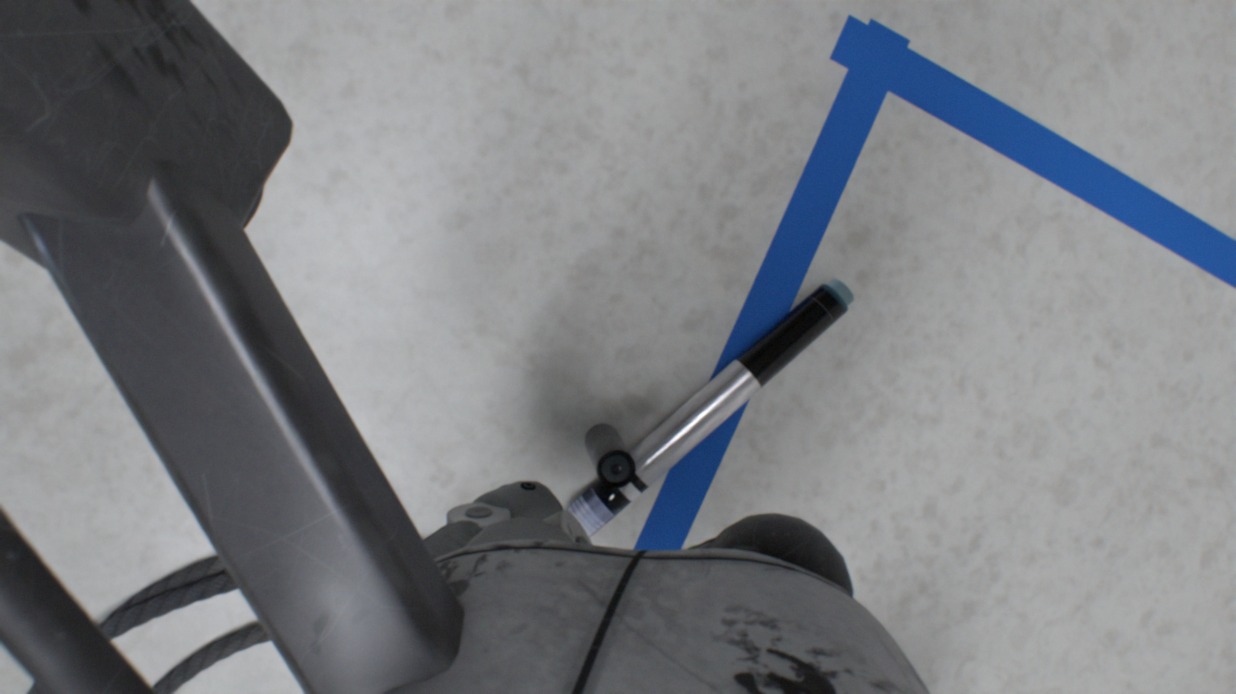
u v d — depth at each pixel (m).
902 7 0.197
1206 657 0.240
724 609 0.056
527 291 0.193
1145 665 0.237
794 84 0.196
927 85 0.201
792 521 0.074
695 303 0.200
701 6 0.190
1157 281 0.219
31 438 0.180
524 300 0.193
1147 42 0.209
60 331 0.178
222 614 0.193
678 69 0.191
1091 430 0.222
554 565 0.060
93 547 0.186
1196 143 0.215
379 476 0.053
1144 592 0.233
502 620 0.054
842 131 0.199
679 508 0.206
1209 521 0.233
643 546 0.206
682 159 0.194
